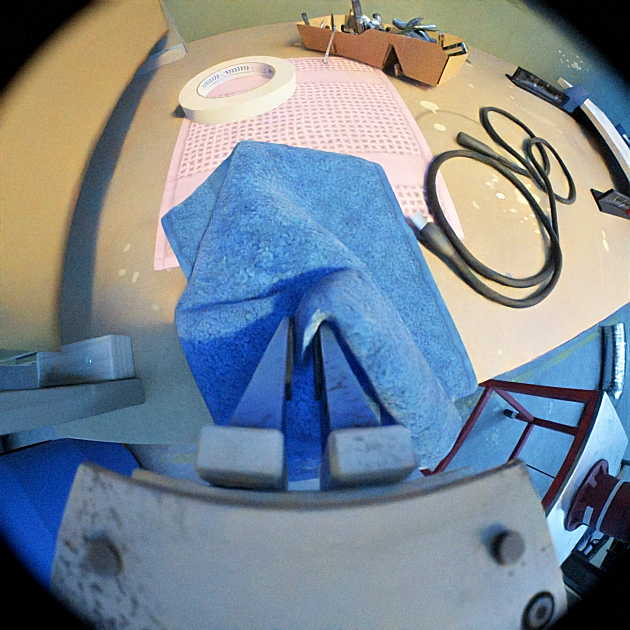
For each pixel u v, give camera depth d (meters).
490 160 0.157
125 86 0.106
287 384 0.069
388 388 0.081
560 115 0.215
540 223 0.158
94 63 0.059
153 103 0.171
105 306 0.135
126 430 0.123
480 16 0.159
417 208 0.148
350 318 0.075
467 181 0.159
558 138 0.192
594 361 0.952
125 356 0.123
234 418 0.051
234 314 0.103
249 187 0.109
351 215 0.140
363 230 0.140
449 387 0.130
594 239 0.163
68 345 0.109
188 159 0.152
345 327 0.076
